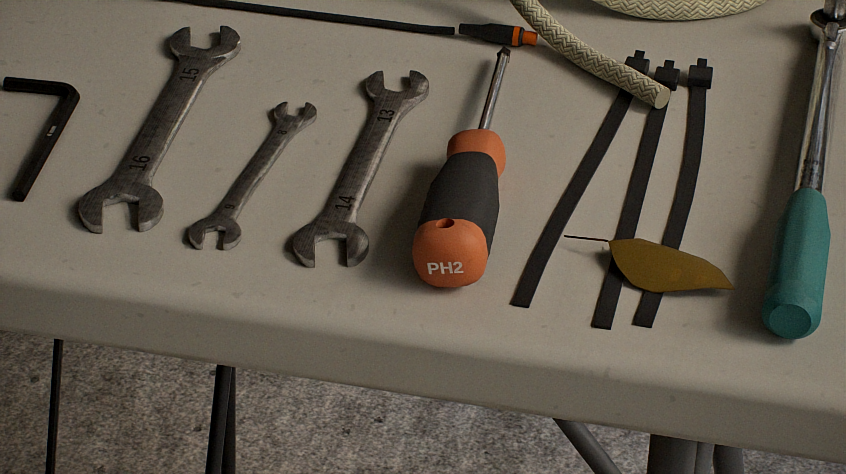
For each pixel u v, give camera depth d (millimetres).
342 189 974
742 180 993
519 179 991
